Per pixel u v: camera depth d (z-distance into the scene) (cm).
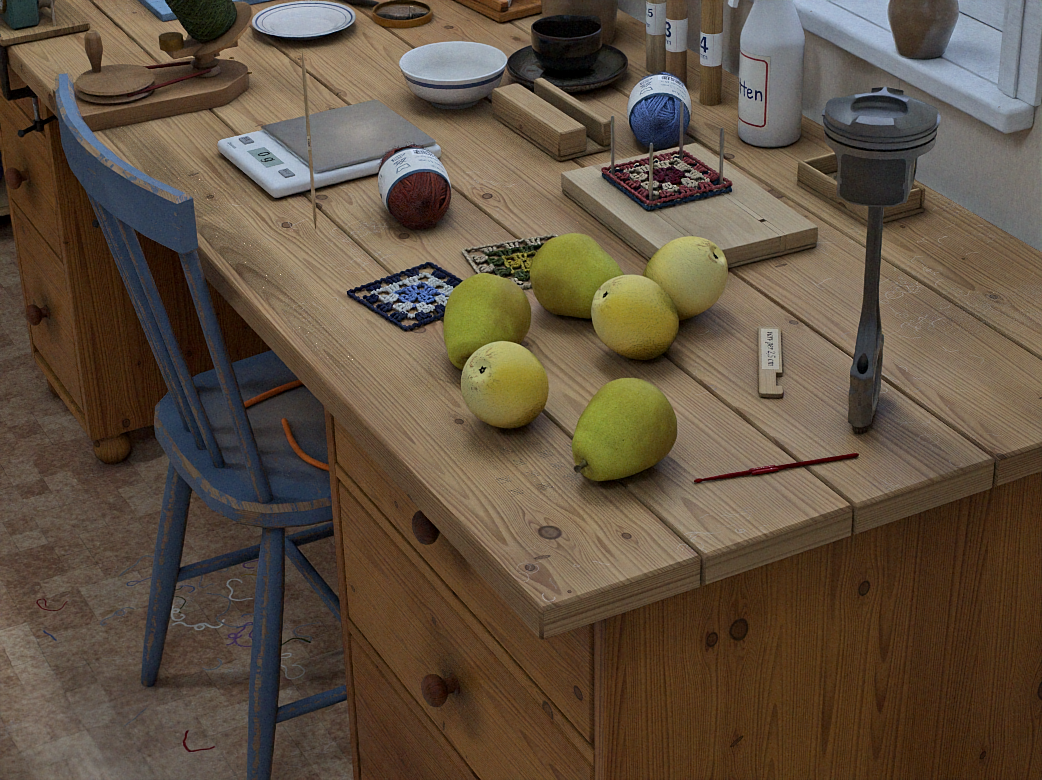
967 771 208.8
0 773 270.6
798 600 186.6
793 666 190.0
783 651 188.5
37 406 351.3
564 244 207.0
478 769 212.4
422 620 215.9
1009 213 228.0
